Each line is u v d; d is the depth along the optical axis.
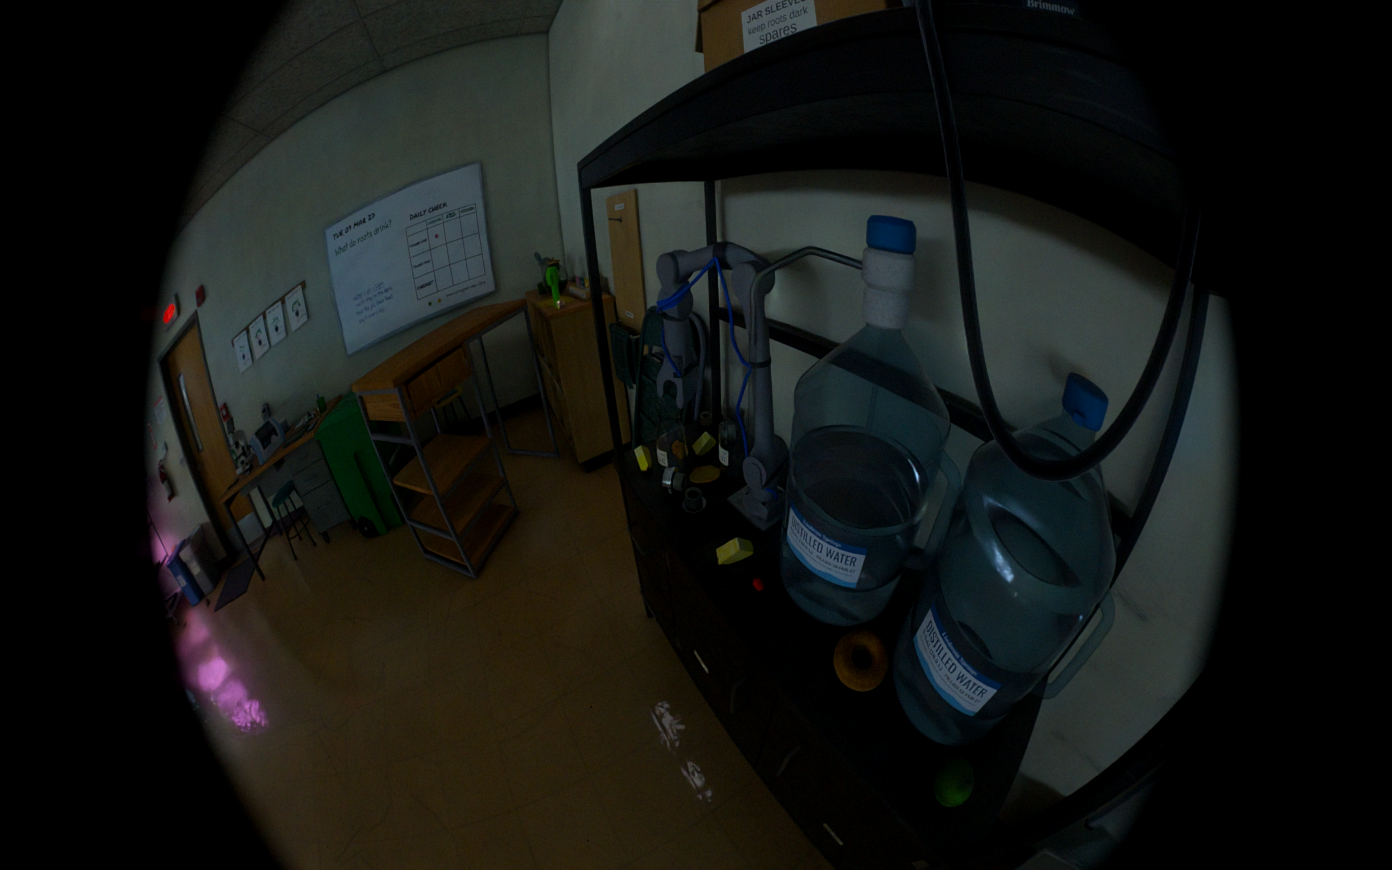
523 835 0.680
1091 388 0.193
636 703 1.108
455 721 0.959
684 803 0.824
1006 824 0.396
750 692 0.664
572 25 1.437
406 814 0.579
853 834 0.430
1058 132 0.126
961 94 0.118
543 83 2.043
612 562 1.650
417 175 1.776
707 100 0.306
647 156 0.447
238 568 1.064
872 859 0.384
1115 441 0.084
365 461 1.582
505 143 2.103
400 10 0.698
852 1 0.192
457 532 1.453
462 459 1.541
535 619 1.388
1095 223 0.189
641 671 1.211
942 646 0.342
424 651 1.178
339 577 1.407
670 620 1.077
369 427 1.254
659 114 0.381
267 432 1.159
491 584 1.530
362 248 1.681
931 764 0.339
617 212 1.566
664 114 0.376
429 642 1.221
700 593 0.748
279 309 1.258
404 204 1.792
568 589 1.524
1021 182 0.276
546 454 2.406
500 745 0.926
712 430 1.108
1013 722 0.323
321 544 1.602
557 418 2.638
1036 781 0.344
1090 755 0.208
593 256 0.792
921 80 0.135
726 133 0.505
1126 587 0.221
